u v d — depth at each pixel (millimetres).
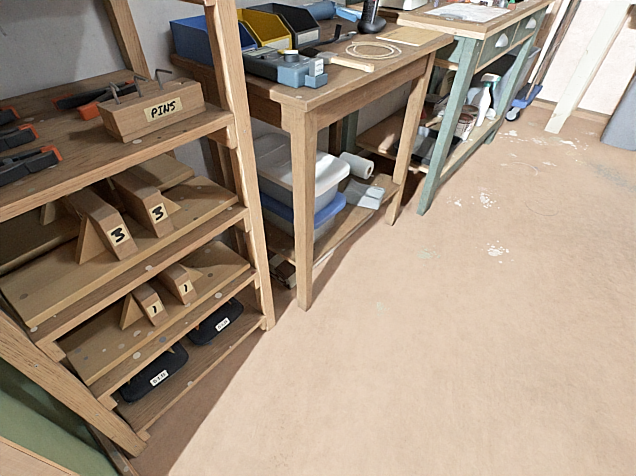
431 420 989
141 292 754
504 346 1165
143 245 678
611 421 994
